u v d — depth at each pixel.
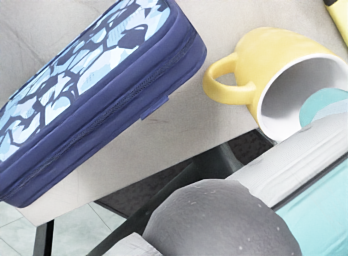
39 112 0.272
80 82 0.257
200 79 0.401
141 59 0.232
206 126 0.440
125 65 0.233
